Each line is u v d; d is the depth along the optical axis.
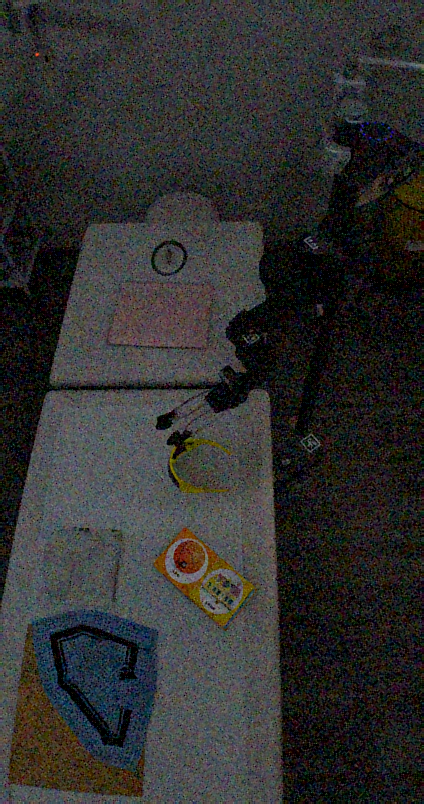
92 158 2.164
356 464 1.953
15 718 0.911
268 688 0.947
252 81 1.854
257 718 0.917
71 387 1.370
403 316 2.351
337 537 1.802
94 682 0.949
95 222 2.502
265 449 1.230
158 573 1.073
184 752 0.885
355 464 1.954
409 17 1.609
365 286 2.458
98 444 1.243
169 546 1.078
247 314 1.066
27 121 1.987
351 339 2.283
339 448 1.992
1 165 2.178
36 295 2.473
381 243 2.294
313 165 2.198
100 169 2.218
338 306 1.128
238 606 0.991
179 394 1.317
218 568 1.058
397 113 1.955
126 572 1.075
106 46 1.722
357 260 0.810
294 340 2.287
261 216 2.466
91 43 1.709
